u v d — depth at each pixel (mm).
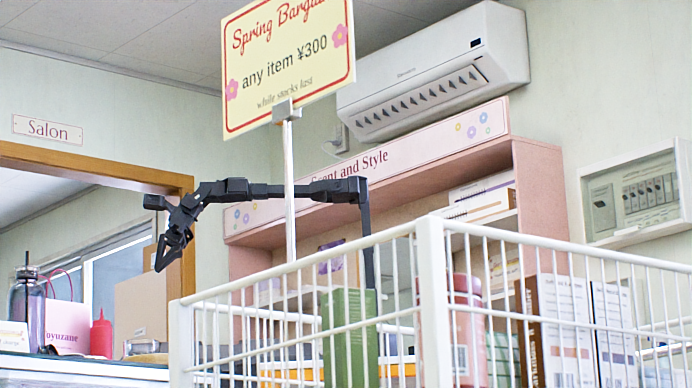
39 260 7542
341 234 5631
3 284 7847
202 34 5424
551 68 4916
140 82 5765
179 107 5860
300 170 5928
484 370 1579
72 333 3483
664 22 4566
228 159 5958
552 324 1657
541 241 1644
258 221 5659
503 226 4800
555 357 1647
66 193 7352
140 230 6864
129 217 6925
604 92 4716
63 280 16739
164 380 3118
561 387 1641
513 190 4754
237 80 1862
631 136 4601
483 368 1578
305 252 5791
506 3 5134
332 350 1634
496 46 4899
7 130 5322
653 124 4539
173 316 1880
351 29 1694
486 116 4755
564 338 1663
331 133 5804
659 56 4561
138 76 5748
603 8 4774
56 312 3464
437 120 5320
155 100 5791
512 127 5019
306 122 5945
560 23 4915
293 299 5538
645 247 4492
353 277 5536
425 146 4966
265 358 1961
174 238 3228
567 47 4873
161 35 5417
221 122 5982
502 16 4958
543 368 1641
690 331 4314
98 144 5565
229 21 1897
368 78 5330
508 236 1611
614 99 4679
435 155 4919
